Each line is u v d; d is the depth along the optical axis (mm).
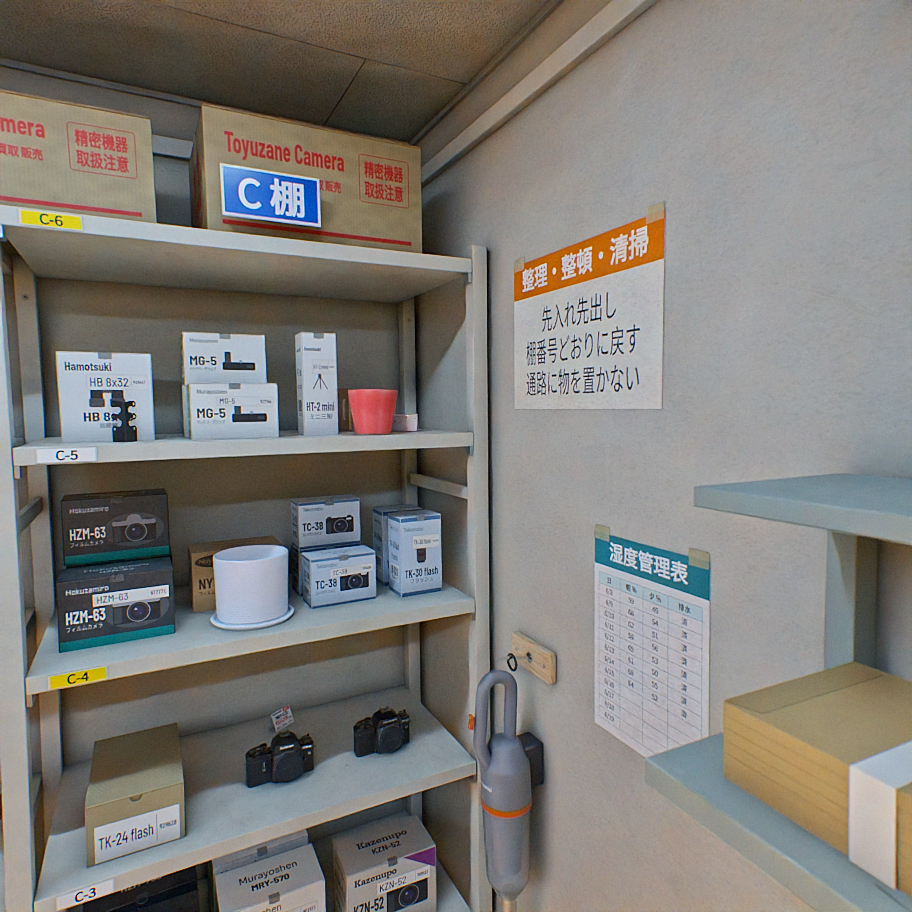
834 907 441
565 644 1208
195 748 1526
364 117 1594
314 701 1733
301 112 1566
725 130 841
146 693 1542
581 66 1096
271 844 1503
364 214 1314
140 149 1130
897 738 502
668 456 951
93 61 1345
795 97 754
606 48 1039
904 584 669
